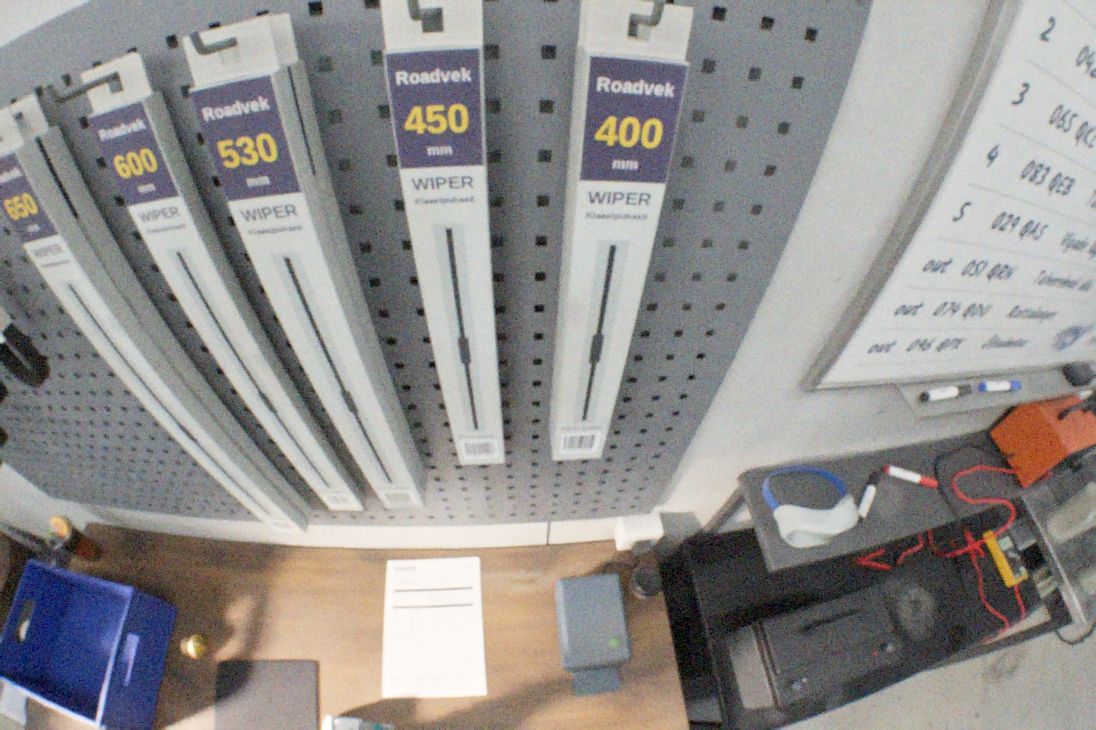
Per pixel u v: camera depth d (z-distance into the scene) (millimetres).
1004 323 510
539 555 941
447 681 739
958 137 294
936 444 804
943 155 310
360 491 652
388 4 205
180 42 204
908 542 990
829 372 551
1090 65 214
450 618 830
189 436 436
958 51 249
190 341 402
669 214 353
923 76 271
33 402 446
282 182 243
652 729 687
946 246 395
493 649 792
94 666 599
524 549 949
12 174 183
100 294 279
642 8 199
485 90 268
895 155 330
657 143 251
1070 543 866
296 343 346
